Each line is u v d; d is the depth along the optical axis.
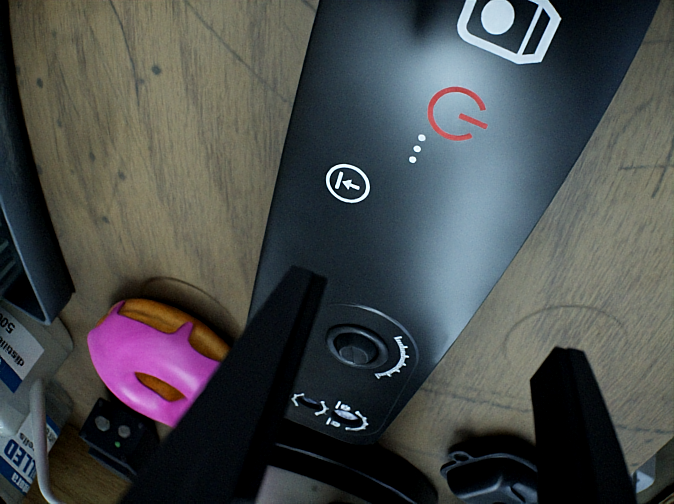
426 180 0.115
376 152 0.115
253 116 0.176
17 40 0.187
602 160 0.146
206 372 0.236
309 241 0.137
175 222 0.222
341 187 0.123
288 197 0.130
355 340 0.152
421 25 0.094
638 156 0.141
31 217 0.238
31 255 0.243
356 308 0.147
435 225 0.122
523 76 0.094
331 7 0.098
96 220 0.241
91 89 0.191
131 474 0.365
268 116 0.174
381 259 0.133
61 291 0.276
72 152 0.217
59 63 0.188
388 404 0.172
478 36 0.092
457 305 0.135
